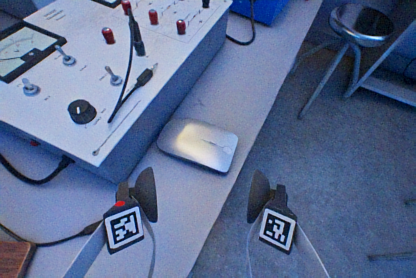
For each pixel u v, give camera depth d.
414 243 0.971
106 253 0.223
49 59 0.248
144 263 0.221
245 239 0.920
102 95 0.228
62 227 0.232
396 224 1.008
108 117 0.215
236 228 0.940
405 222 1.016
